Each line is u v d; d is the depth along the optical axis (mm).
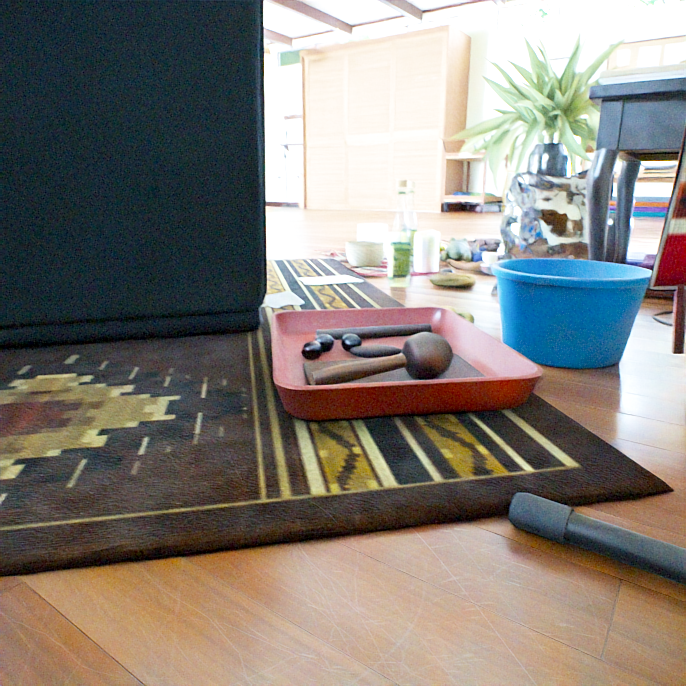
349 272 1576
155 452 482
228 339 855
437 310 885
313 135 8056
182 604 317
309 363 677
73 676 268
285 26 8052
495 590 329
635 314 739
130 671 271
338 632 297
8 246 724
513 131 1754
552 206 1200
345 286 1341
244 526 376
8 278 741
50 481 433
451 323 842
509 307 779
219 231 799
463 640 292
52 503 402
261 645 288
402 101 7056
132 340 848
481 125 1793
